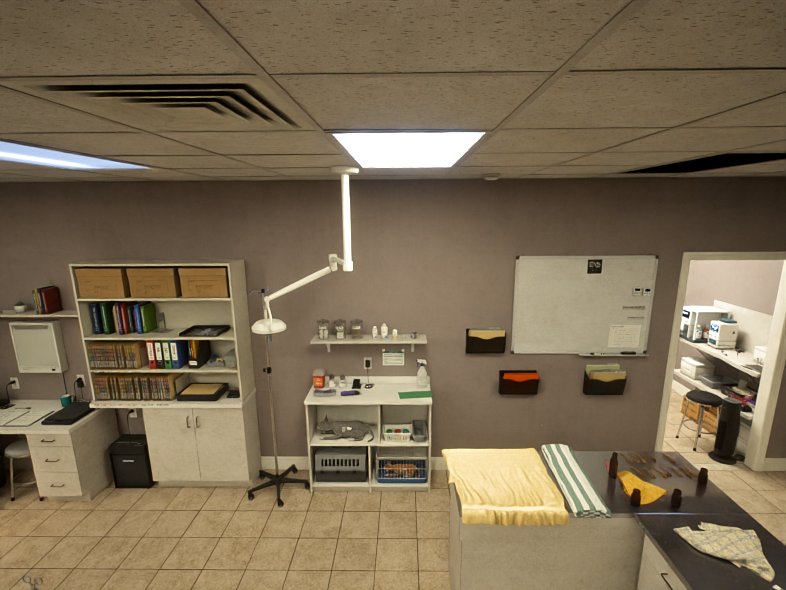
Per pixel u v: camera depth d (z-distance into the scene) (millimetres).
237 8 595
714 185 3594
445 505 3719
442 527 3459
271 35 686
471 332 3807
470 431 4140
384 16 620
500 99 1083
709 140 1724
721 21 644
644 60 811
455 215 3680
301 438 4183
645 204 3637
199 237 3754
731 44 735
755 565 1914
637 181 3596
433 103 1117
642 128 1459
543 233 3704
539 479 2548
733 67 856
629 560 2373
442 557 3158
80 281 3537
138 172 2910
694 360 5216
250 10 601
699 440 4749
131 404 3720
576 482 2471
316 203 3674
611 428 4111
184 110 1151
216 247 3772
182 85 1246
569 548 2360
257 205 3685
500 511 2286
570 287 3795
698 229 3678
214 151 1964
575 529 2306
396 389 3891
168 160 2278
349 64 821
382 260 3777
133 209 3708
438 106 1149
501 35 691
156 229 3744
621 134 1590
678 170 3019
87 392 4104
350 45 727
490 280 3804
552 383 4016
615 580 2404
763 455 4137
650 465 2705
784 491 3878
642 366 3965
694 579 1866
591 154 2109
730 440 4275
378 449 4170
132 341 3731
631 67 850
